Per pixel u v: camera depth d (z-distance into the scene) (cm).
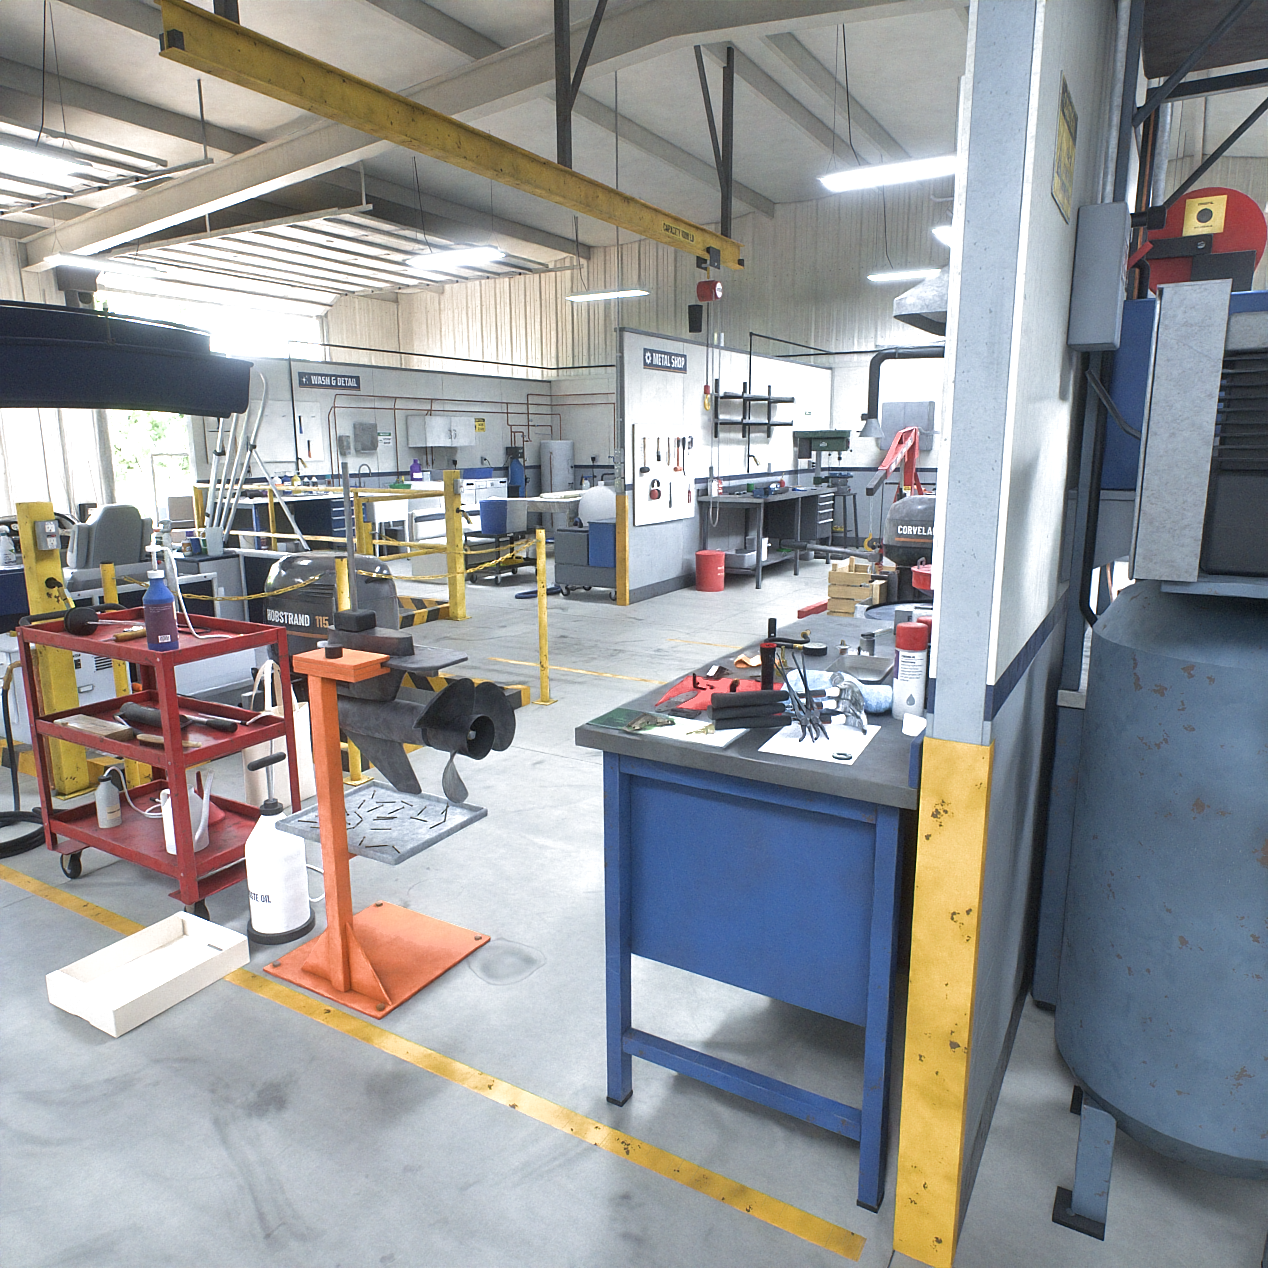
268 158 877.7
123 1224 177.9
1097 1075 169.7
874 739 181.2
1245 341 131.9
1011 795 177.1
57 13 642.1
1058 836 222.8
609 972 202.9
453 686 229.8
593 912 294.3
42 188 831.3
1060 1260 168.7
